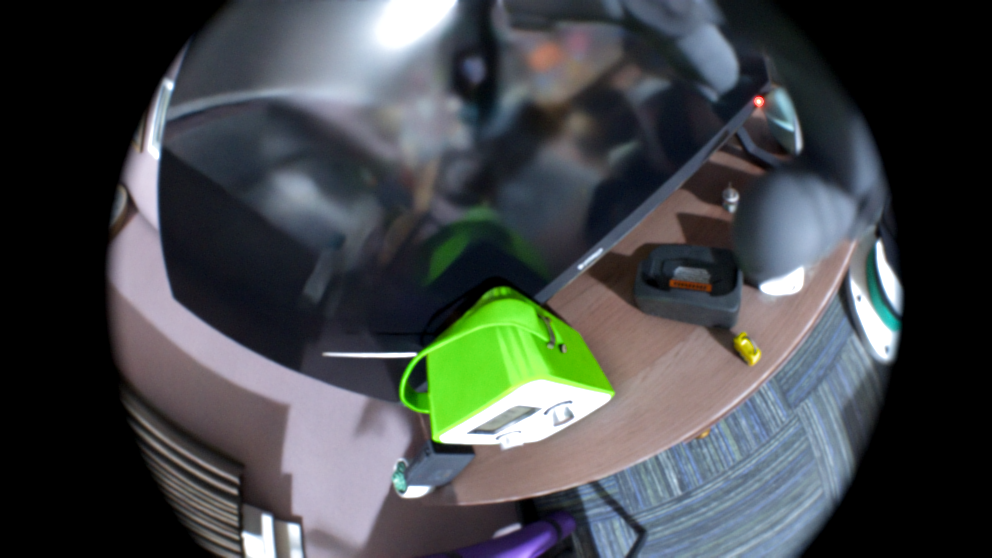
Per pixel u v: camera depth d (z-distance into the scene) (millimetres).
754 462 254
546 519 501
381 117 125
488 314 168
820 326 228
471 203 191
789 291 112
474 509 518
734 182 201
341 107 110
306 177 133
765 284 129
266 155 105
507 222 211
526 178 185
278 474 231
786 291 116
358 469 395
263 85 65
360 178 151
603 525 456
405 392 201
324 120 111
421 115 133
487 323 160
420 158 155
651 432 182
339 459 377
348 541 229
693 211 245
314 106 100
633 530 385
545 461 246
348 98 107
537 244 235
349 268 202
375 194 164
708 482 329
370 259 202
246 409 259
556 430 245
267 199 129
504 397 141
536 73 126
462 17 87
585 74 128
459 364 183
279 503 183
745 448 301
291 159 118
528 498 662
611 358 258
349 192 155
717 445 373
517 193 193
